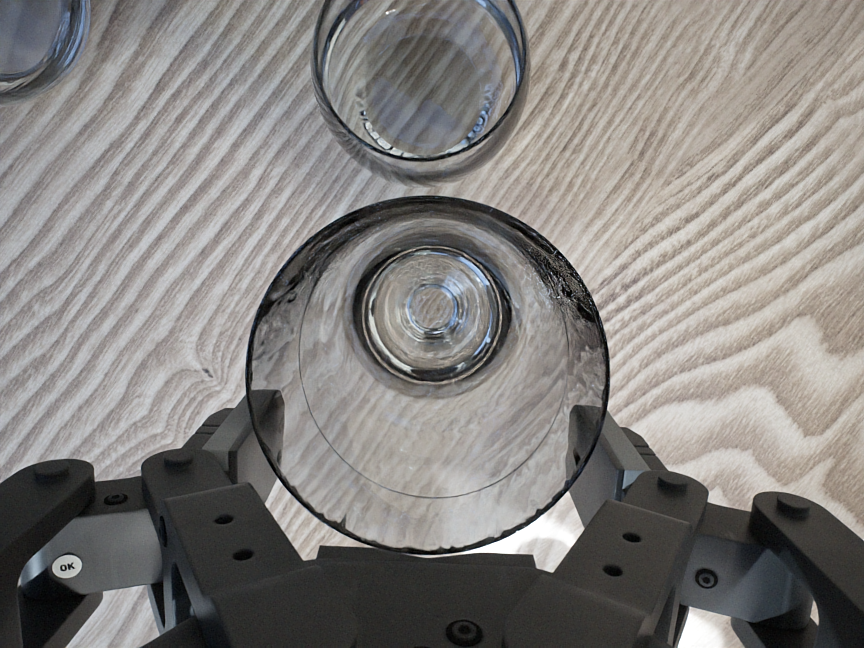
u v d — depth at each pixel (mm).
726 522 113
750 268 326
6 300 325
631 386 332
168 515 88
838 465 338
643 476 118
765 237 325
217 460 114
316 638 63
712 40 315
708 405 334
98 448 333
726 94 317
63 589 105
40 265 323
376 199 321
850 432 336
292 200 321
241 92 316
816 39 315
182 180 320
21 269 324
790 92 318
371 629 77
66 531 103
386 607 81
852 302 329
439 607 81
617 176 321
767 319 329
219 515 88
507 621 67
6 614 87
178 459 110
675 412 334
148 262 324
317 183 320
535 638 64
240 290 326
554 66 315
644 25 314
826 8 314
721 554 109
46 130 317
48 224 321
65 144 317
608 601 71
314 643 62
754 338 330
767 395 333
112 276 324
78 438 333
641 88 317
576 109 318
